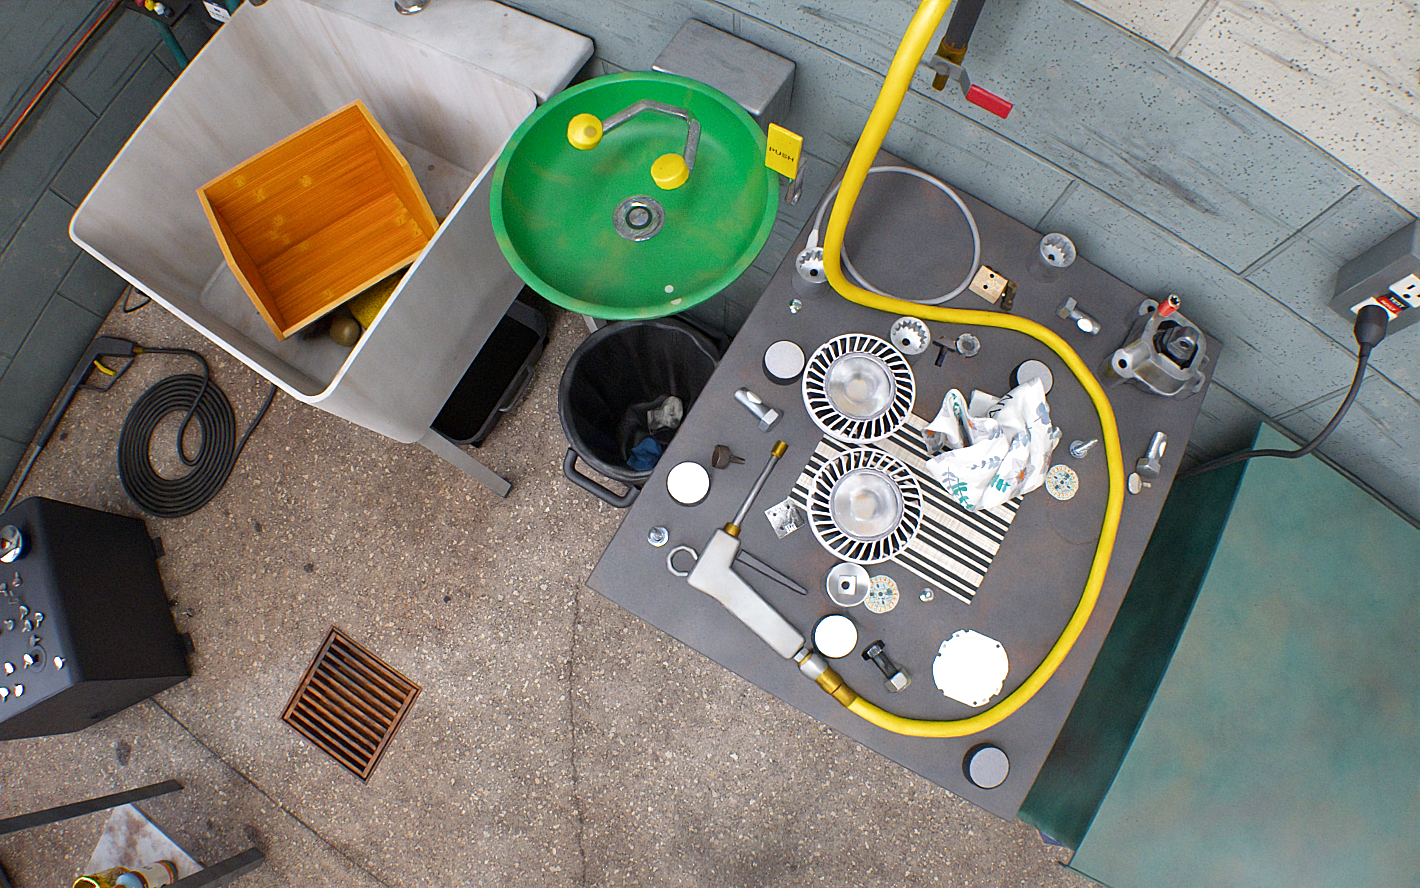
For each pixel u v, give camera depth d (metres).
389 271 1.085
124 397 1.796
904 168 0.881
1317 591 0.765
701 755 1.602
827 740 1.604
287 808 1.579
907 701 0.762
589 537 1.704
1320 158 0.545
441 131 1.199
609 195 0.874
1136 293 0.852
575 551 1.698
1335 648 0.750
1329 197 0.572
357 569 1.695
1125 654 0.885
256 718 1.623
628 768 1.598
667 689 1.633
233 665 1.649
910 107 0.805
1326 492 0.789
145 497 1.726
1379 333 0.570
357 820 1.574
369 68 1.118
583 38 0.984
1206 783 0.725
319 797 1.585
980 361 0.836
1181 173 0.663
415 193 1.052
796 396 0.831
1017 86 0.691
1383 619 0.754
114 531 1.574
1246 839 0.709
